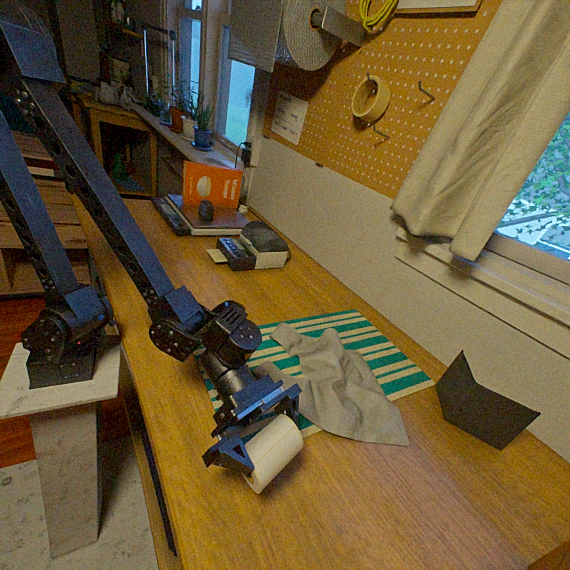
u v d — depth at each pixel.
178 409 0.572
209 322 0.484
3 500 1.034
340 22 0.898
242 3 1.003
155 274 0.464
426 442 0.651
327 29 0.888
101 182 0.431
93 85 2.906
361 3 0.899
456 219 0.786
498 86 0.609
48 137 0.409
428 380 0.805
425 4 0.802
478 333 0.820
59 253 0.536
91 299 0.578
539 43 0.593
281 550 0.448
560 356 0.707
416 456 0.618
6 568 0.927
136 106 2.276
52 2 3.523
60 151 0.431
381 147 0.944
